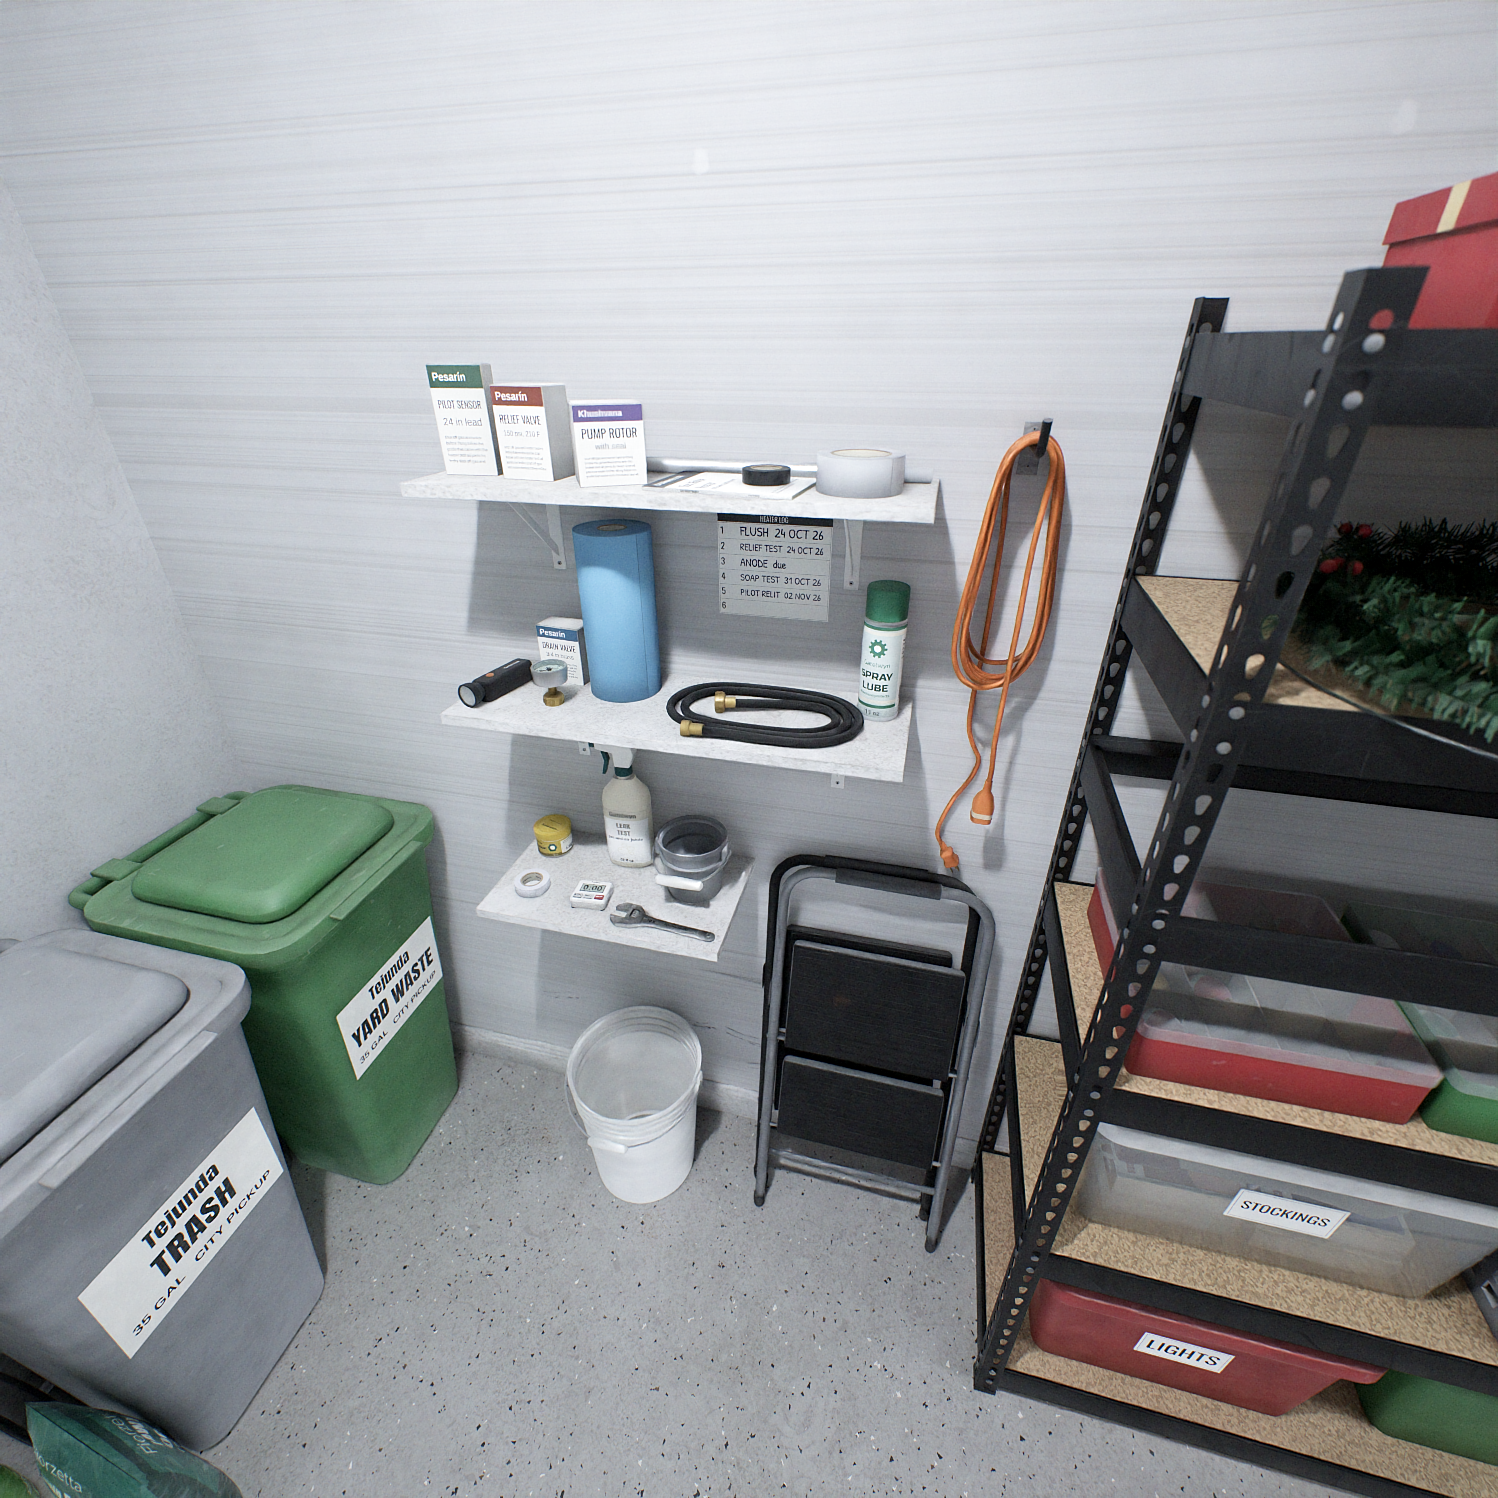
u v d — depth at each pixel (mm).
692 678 1324
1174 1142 1013
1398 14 750
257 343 1231
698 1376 1442
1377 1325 1083
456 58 968
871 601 1090
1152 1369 1327
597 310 1075
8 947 1272
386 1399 1412
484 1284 1584
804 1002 1516
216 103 1067
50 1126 973
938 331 982
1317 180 823
